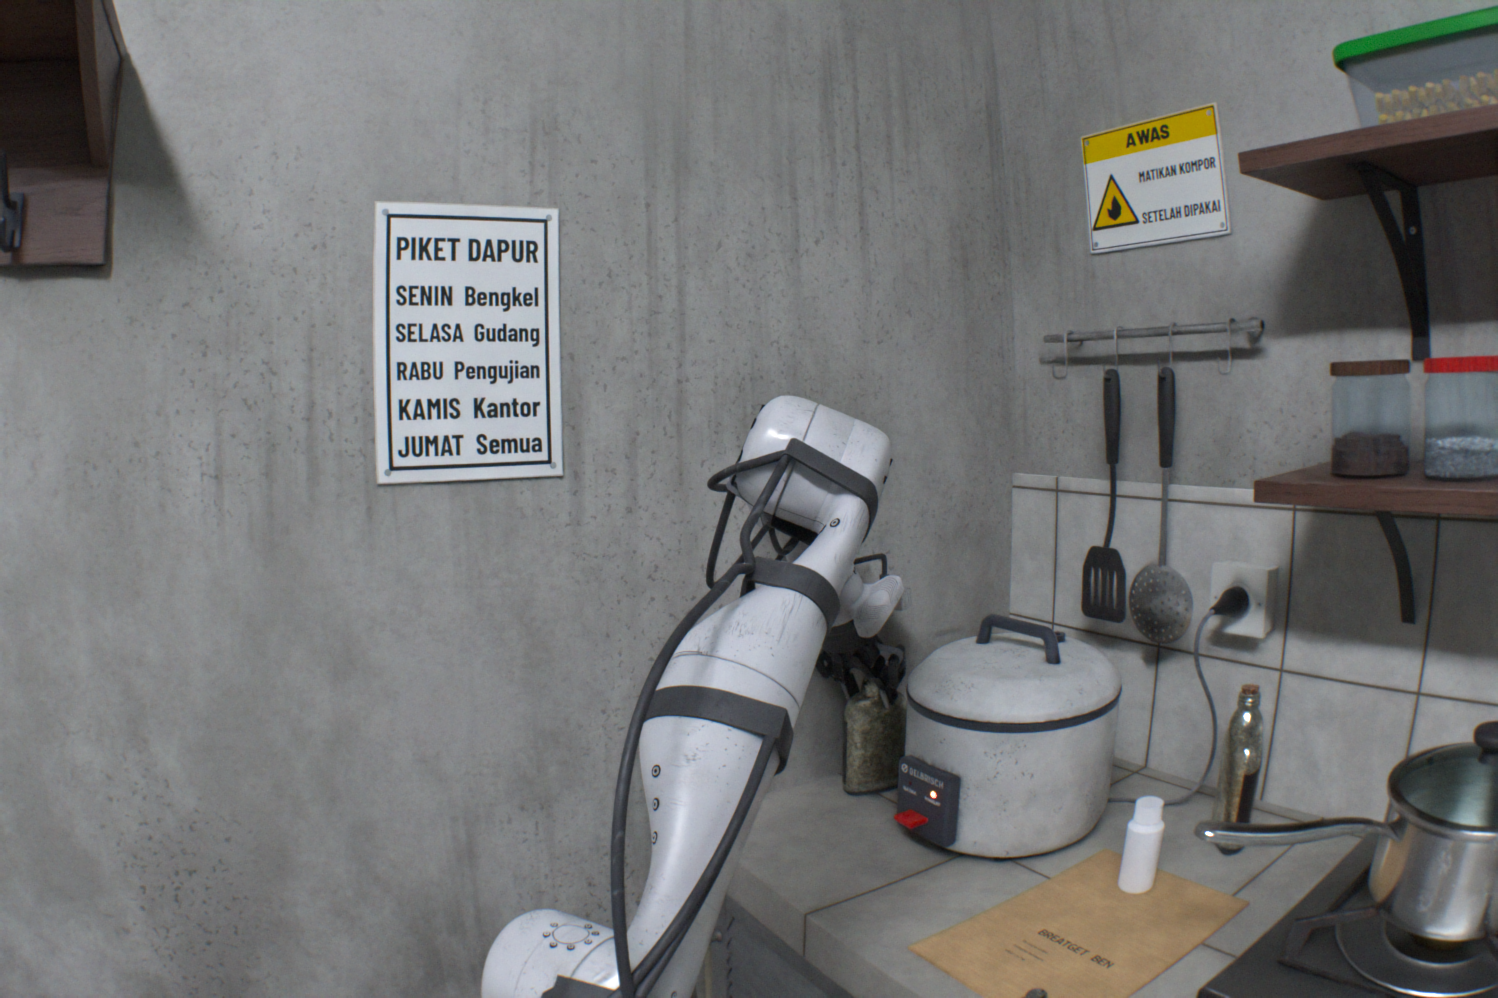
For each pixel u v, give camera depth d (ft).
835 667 3.644
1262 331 3.184
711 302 3.711
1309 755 2.795
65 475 2.591
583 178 3.484
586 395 3.463
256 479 2.907
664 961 1.352
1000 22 4.445
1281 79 3.011
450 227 3.231
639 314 3.570
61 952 2.357
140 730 2.644
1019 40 4.335
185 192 2.815
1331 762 2.695
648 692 1.561
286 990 2.765
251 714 2.840
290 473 2.963
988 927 2.471
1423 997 1.211
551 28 3.438
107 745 2.579
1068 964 2.173
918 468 4.164
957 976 2.218
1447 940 1.319
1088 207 3.991
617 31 3.564
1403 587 2.453
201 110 2.839
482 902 3.167
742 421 3.756
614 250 3.532
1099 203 3.929
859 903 2.754
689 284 3.670
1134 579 3.504
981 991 2.119
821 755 3.890
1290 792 2.843
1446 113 1.859
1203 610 3.368
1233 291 3.308
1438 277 2.451
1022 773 2.851
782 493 2.218
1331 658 2.775
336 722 2.978
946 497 4.238
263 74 2.940
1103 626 3.866
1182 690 3.424
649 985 1.323
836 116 4.026
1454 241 2.380
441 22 3.241
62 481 2.585
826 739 3.903
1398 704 2.468
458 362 3.231
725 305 3.739
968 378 4.321
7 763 2.383
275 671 2.893
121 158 2.706
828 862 3.078
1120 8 3.730
